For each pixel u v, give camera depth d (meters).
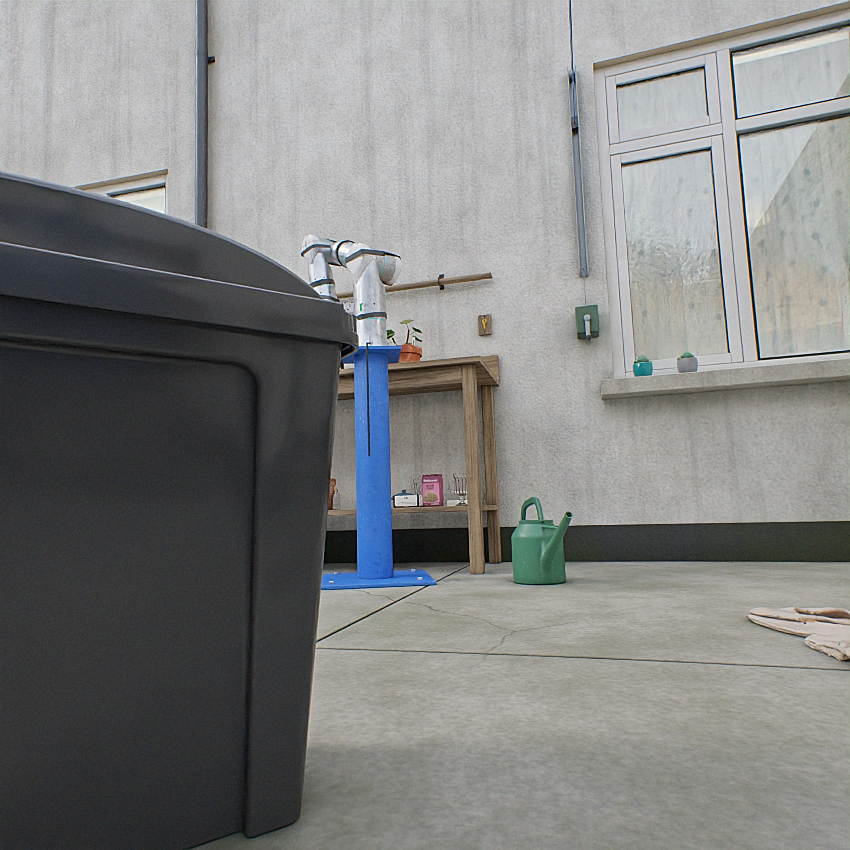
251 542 0.516
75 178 3.803
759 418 2.601
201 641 0.493
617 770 0.591
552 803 0.530
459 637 1.204
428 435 2.991
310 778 0.593
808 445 2.541
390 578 2.160
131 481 0.474
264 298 0.513
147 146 3.680
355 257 2.308
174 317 0.471
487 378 2.715
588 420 2.791
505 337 2.943
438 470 2.956
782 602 1.525
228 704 0.501
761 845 0.463
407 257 3.135
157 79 3.717
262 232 3.392
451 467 2.940
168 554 0.484
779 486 2.551
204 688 0.492
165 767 0.473
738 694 0.813
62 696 0.441
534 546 1.974
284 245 3.344
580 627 1.269
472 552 2.335
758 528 2.550
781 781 0.565
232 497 0.515
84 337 0.451
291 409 0.533
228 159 3.511
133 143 3.712
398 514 2.985
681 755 0.623
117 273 0.453
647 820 0.499
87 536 0.456
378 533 2.173
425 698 0.826
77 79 3.889
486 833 0.485
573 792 0.548
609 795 0.542
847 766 0.595
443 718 0.746
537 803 0.530
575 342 2.849
